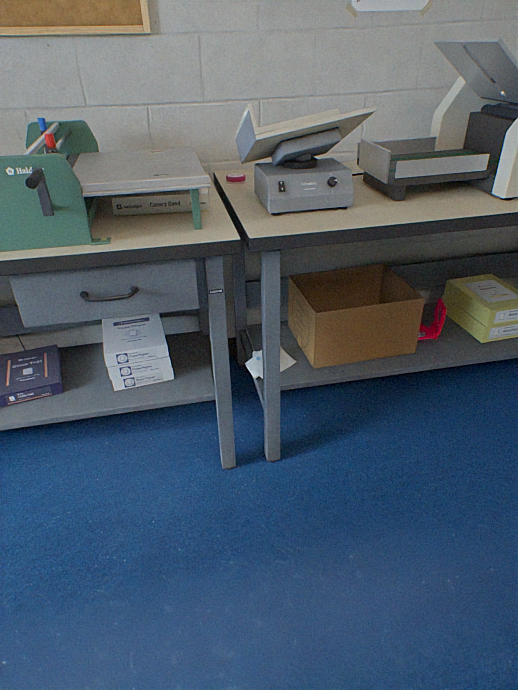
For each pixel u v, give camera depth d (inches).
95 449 72.62
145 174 53.19
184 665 47.53
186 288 52.09
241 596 53.02
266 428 65.61
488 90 61.25
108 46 64.58
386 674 46.44
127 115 69.00
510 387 82.42
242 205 58.88
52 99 66.42
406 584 53.71
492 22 71.90
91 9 61.97
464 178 57.56
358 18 68.32
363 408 78.78
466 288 81.41
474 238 89.83
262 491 64.99
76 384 71.48
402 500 63.18
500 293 79.33
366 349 73.41
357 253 86.89
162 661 47.89
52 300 50.02
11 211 45.89
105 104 67.83
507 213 53.43
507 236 90.94
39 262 46.62
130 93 67.71
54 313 50.78
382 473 67.09
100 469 69.21
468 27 71.60
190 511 62.60
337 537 58.81
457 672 46.50
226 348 57.71
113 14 62.61
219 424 63.57
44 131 60.14
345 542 58.21
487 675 46.28
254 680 46.28
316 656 47.85
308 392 82.69
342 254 86.43
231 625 50.51
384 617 50.80
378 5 67.97
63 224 47.33
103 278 49.82
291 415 77.80
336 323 69.78
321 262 86.46
